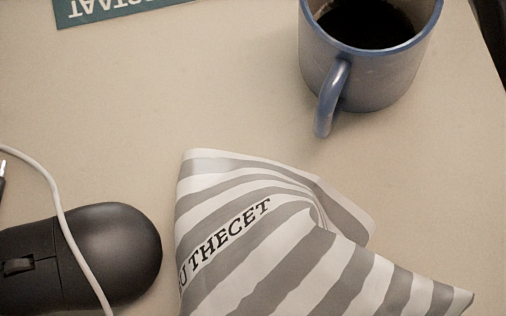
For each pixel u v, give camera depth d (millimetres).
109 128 604
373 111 598
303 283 484
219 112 605
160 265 557
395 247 574
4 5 634
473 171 589
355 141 597
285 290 487
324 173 591
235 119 604
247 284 492
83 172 595
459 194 584
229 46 620
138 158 597
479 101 603
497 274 568
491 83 607
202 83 612
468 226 577
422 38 515
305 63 577
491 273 568
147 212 585
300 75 612
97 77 615
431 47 616
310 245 473
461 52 615
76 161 597
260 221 498
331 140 597
